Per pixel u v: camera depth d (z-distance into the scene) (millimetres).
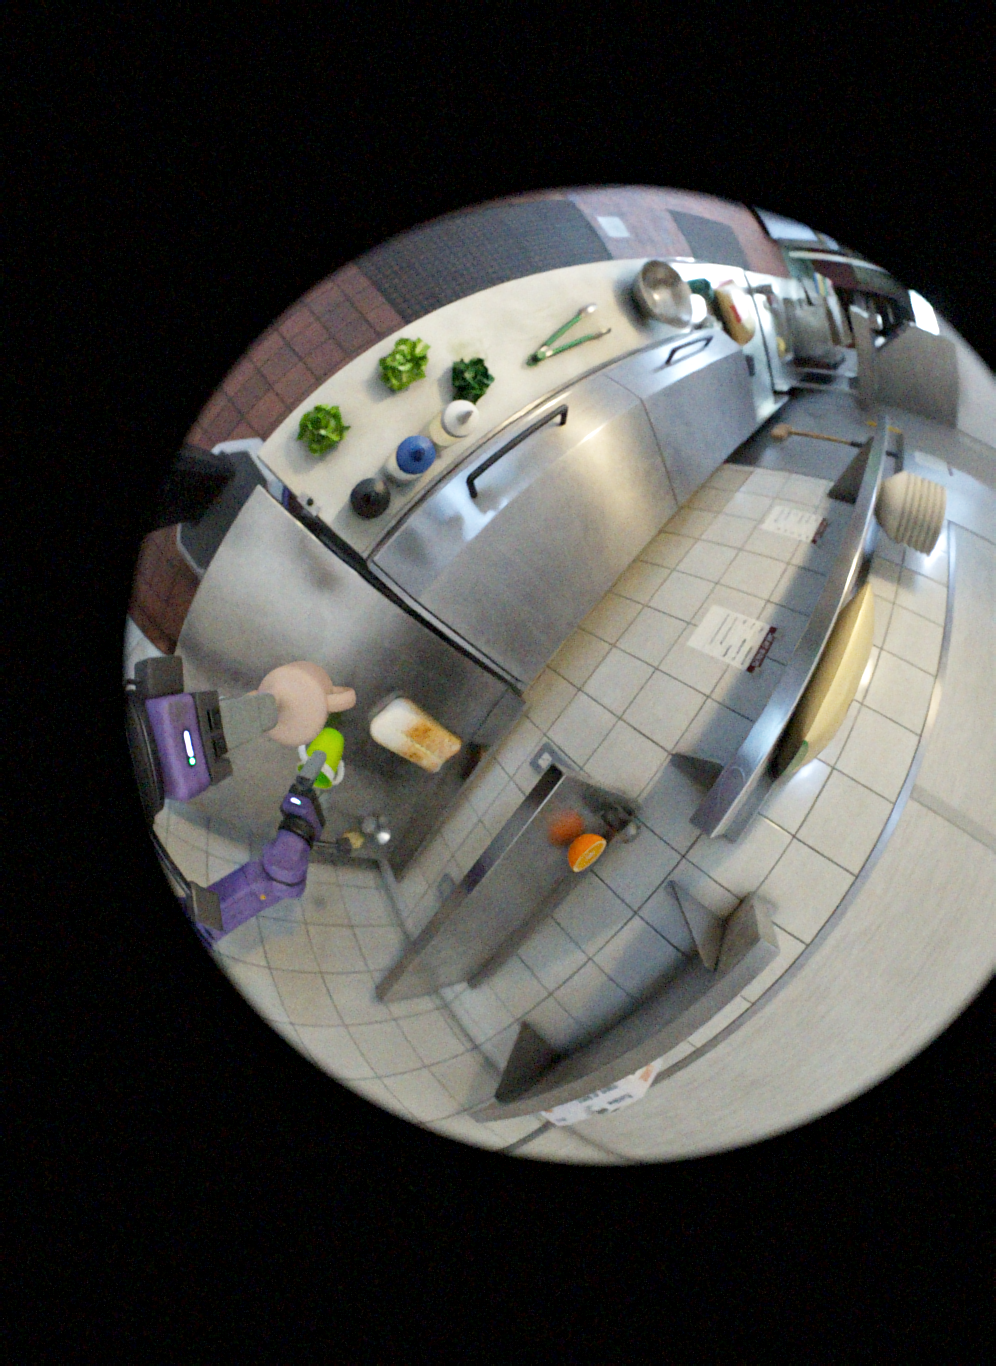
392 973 326
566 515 515
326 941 402
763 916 309
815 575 688
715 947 314
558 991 460
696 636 747
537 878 489
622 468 547
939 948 203
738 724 611
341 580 422
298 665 197
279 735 173
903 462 700
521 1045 350
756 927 257
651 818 592
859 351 595
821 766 501
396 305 471
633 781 646
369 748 586
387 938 578
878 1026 172
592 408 462
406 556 391
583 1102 185
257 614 314
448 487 405
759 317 750
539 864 468
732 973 213
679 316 508
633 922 499
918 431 742
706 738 626
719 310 626
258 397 312
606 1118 213
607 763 690
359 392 271
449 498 406
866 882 362
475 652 523
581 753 729
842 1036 201
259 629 325
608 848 595
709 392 594
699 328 636
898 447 740
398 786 681
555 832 455
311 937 371
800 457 927
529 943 539
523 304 337
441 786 769
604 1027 387
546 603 576
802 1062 199
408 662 591
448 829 776
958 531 520
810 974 319
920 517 421
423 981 372
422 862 755
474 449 487
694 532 939
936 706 425
